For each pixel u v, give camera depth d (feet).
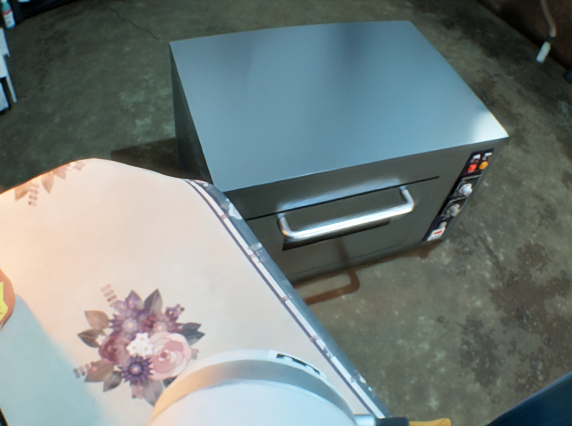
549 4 8.185
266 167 3.550
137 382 1.719
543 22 8.544
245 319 1.931
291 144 3.717
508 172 6.396
